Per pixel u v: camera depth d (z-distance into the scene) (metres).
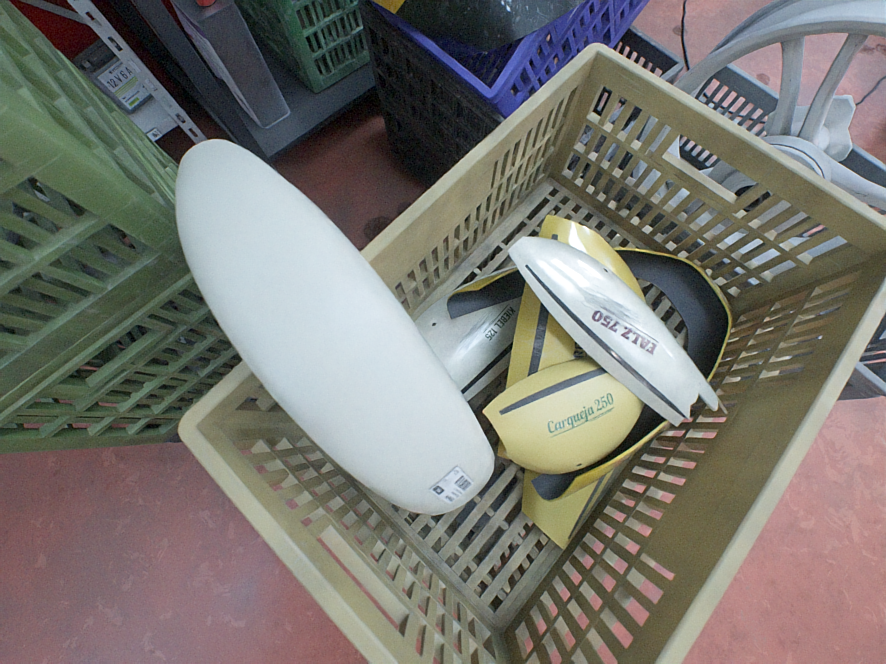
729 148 0.358
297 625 0.765
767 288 0.444
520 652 0.347
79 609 0.774
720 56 0.470
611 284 0.348
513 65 0.528
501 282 0.457
